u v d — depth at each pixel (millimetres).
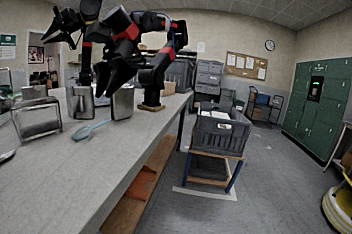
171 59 454
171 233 581
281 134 2400
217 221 669
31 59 3148
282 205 709
